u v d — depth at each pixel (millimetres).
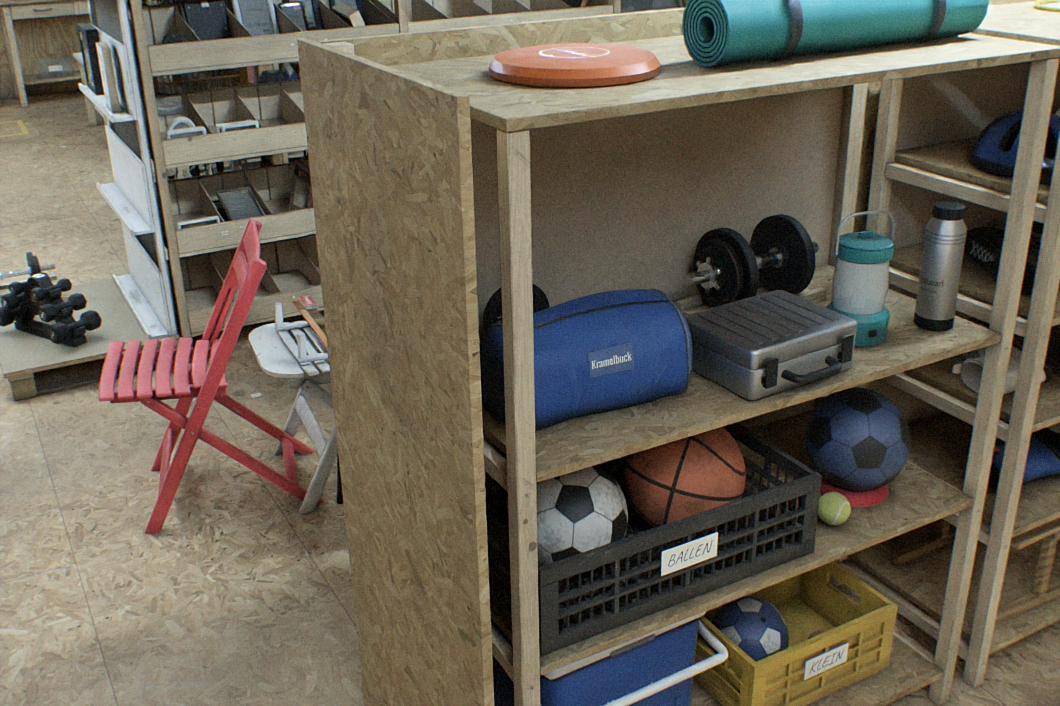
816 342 1883
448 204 1440
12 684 2590
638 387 1827
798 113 2286
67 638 2746
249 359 4323
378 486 1991
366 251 1773
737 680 2266
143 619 2813
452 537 1698
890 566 2792
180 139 3987
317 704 2513
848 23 1795
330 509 3289
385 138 1592
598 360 1772
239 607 2854
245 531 3186
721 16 1684
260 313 4374
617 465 2382
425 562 1843
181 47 3878
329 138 1820
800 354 1871
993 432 2191
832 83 1659
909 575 2755
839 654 2327
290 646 2705
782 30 1728
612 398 1809
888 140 2404
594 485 1924
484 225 2013
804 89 1636
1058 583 2659
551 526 1900
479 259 2033
